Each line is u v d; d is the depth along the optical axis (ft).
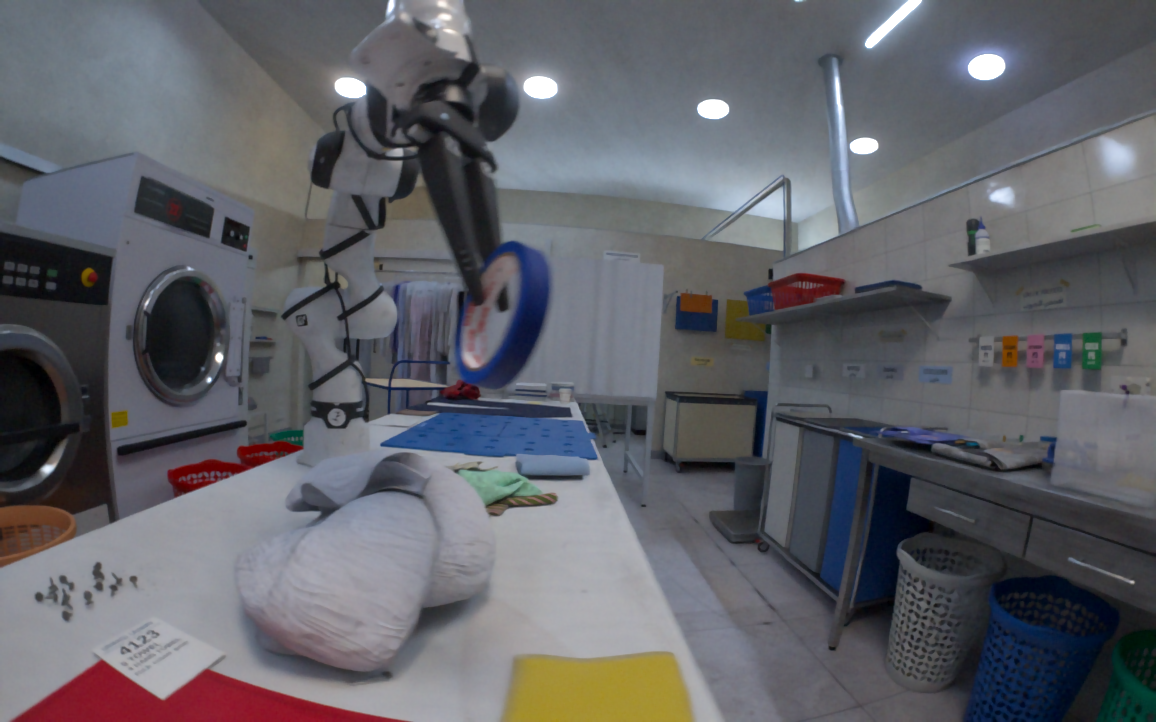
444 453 3.588
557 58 11.317
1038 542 2.397
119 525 1.228
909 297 5.700
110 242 3.788
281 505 1.940
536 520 2.264
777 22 8.935
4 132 2.950
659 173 19.533
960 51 8.076
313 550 0.998
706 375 16.847
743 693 4.121
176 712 0.555
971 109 10.330
